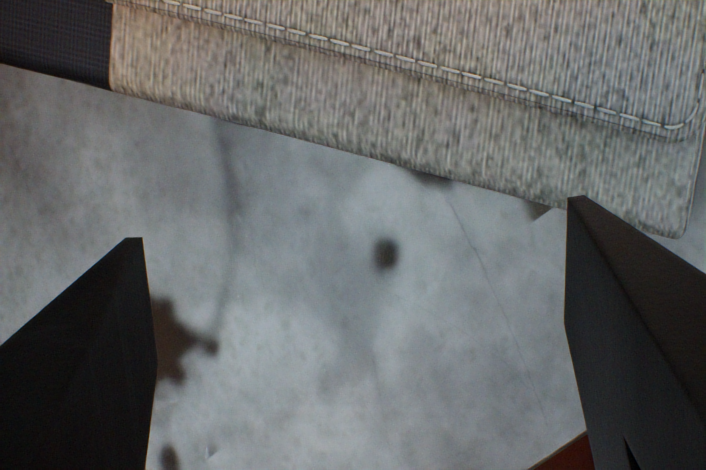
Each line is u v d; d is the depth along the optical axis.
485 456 0.243
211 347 0.249
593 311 0.109
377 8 0.212
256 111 0.226
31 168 0.249
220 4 0.217
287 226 0.240
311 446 0.250
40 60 0.233
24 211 0.252
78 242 0.251
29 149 0.248
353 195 0.236
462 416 0.242
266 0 0.215
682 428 0.088
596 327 0.108
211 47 0.225
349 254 0.239
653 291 0.098
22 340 0.099
